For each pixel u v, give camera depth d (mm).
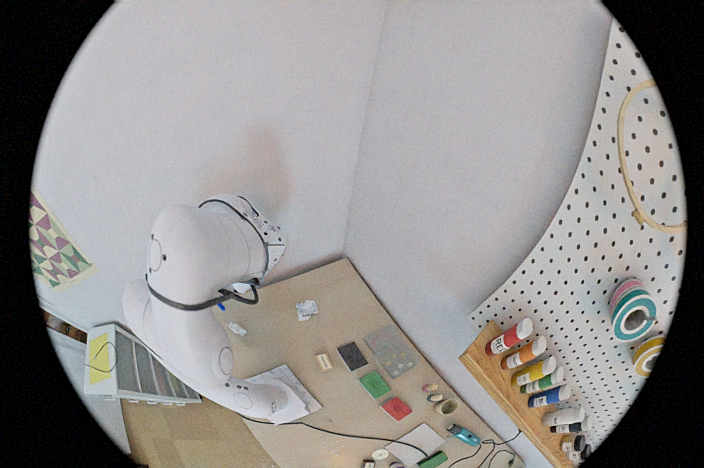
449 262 388
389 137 435
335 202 636
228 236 150
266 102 327
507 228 257
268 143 396
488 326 254
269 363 429
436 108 305
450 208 356
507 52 125
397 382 441
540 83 110
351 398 390
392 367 482
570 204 122
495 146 237
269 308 569
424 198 405
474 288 340
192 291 89
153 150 201
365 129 497
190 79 172
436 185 369
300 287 651
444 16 162
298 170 490
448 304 410
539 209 195
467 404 353
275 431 238
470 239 331
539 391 107
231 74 231
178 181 296
